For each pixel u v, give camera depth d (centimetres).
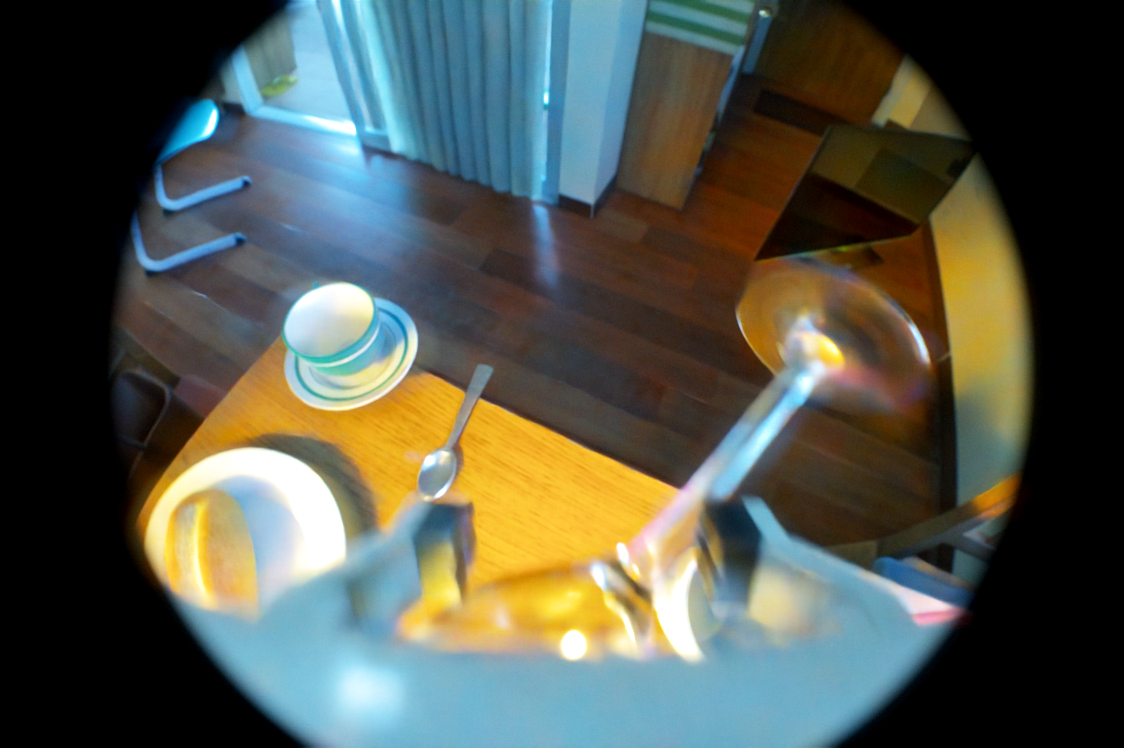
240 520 27.6
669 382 127.4
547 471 34.0
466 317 134.4
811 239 149.4
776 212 177.0
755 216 173.9
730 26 109.3
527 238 155.5
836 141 108.2
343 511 31.0
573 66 117.7
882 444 121.5
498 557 30.3
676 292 146.9
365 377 36.6
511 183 163.4
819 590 6.5
